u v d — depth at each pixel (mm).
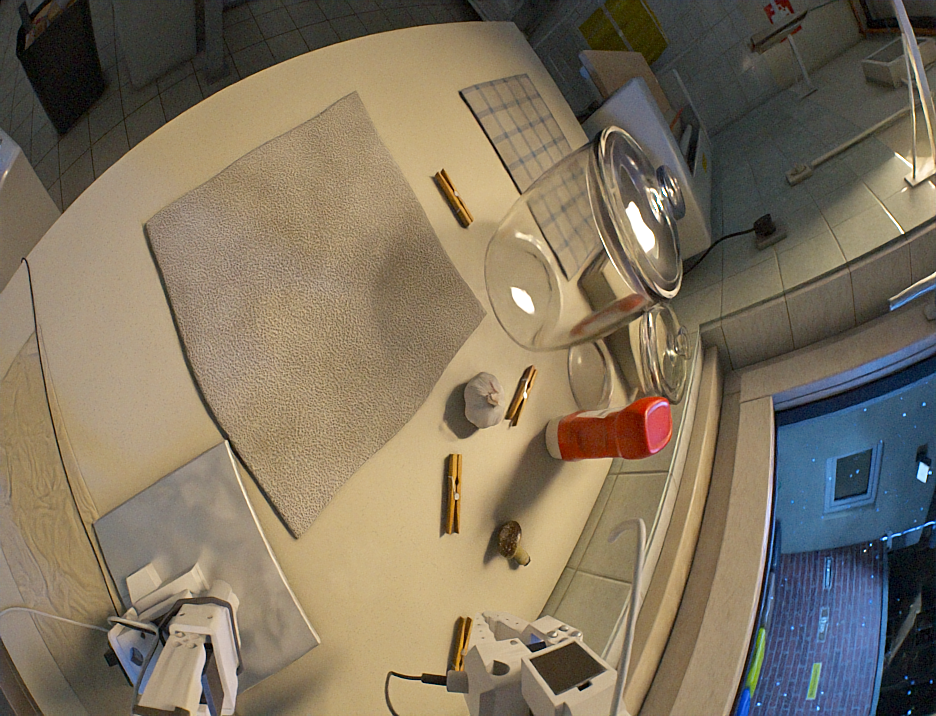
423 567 308
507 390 411
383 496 305
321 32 1347
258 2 1163
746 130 1133
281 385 271
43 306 124
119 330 187
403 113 412
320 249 316
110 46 642
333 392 297
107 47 630
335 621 249
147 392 198
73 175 563
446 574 319
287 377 276
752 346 472
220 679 106
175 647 84
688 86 1529
